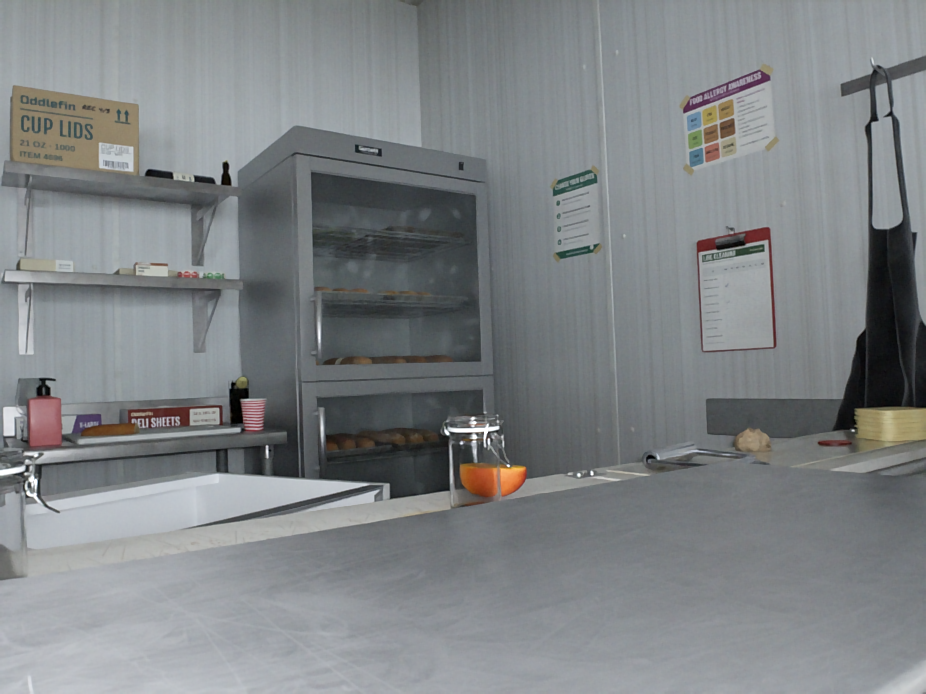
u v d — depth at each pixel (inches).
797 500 19.97
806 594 11.81
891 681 8.46
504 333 107.79
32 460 18.54
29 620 11.77
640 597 12.08
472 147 113.98
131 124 88.20
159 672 9.53
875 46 63.16
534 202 101.87
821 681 8.52
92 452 73.06
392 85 123.60
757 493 21.34
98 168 85.82
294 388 88.53
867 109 63.91
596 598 12.13
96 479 93.75
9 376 88.45
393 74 123.83
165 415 92.43
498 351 109.03
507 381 107.31
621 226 88.54
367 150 93.56
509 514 19.70
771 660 9.23
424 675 9.23
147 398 98.03
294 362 88.44
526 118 103.08
